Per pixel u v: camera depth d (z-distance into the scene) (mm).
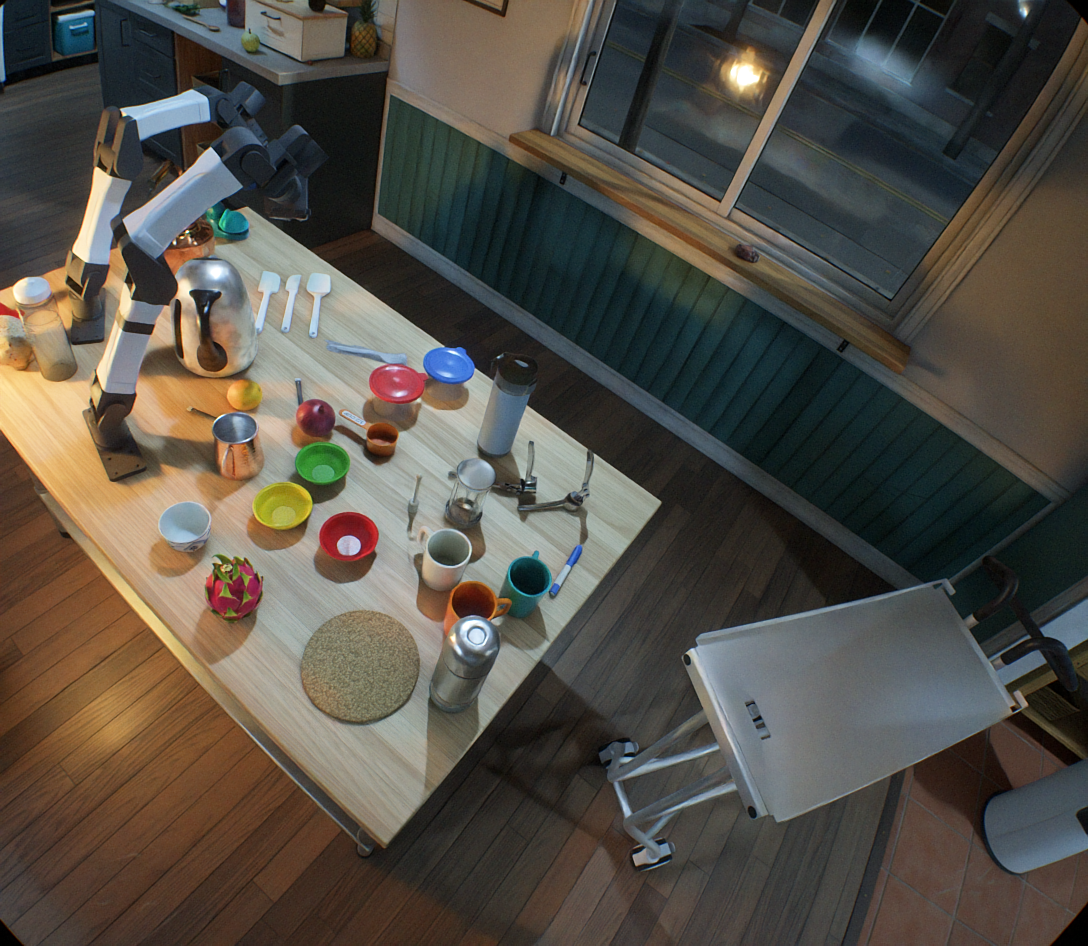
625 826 1478
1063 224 1649
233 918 1313
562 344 3053
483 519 1231
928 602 1349
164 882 1317
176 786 1466
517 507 1257
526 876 1557
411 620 1049
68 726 1471
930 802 1988
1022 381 1950
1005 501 2175
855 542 2661
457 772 1692
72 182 3012
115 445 1088
